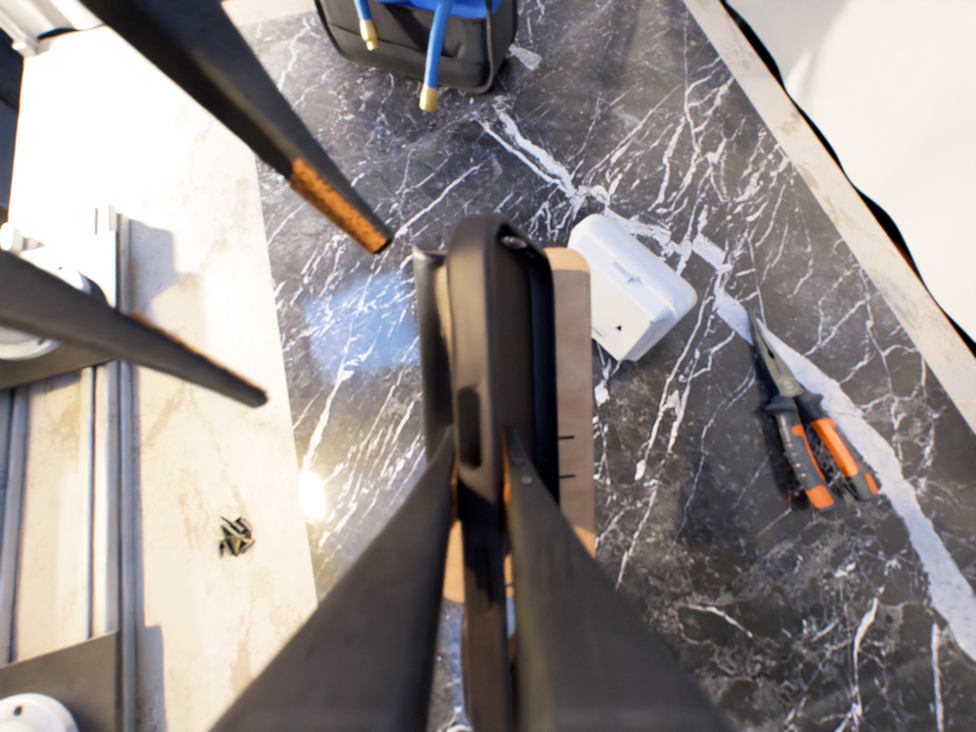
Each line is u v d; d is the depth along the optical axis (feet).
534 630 0.189
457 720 1.161
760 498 1.334
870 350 1.487
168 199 1.760
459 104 1.900
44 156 1.848
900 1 1.423
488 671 0.327
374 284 1.609
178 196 1.764
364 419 1.439
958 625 1.212
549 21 2.067
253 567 1.298
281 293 1.603
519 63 1.977
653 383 1.462
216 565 1.301
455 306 0.302
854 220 1.666
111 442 1.346
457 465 0.320
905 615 1.223
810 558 1.276
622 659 0.174
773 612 1.231
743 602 1.241
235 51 0.316
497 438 0.305
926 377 1.452
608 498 1.342
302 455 1.403
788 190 1.716
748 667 1.189
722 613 1.233
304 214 1.720
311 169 0.350
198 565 1.302
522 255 0.468
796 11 1.797
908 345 1.491
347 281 1.615
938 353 1.482
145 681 1.206
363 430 1.427
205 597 1.273
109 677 1.108
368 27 1.658
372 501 1.352
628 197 1.719
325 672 0.164
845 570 1.264
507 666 0.325
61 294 0.240
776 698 1.164
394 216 1.709
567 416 0.555
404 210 1.717
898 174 1.579
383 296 1.591
